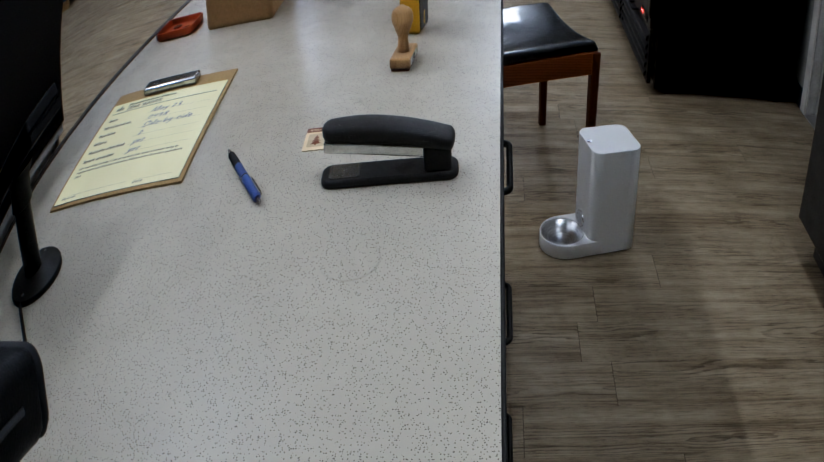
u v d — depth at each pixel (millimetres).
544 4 2723
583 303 2179
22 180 550
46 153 1074
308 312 596
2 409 219
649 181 2719
